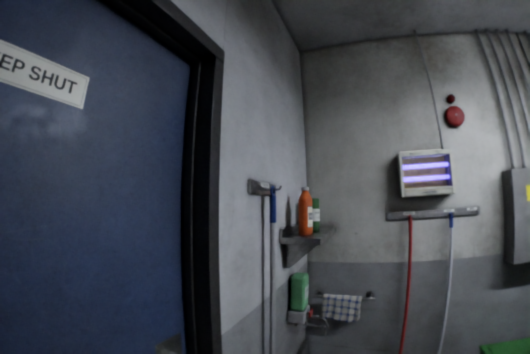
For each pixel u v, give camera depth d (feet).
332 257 5.150
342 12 4.546
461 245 3.983
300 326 4.669
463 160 4.203
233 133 2.599
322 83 5.812
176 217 2.076
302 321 3.716
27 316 0.817
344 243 5.091
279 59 4.390
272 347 2.777
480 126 4.079
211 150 2.157
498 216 3.680
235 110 2.670
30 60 0.942
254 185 2.899
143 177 1.769
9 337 0.686
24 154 0.951
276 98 4.023
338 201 5.287
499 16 3.383
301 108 5.712
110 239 1.440
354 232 5.037
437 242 4.234
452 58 4.466
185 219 2.112
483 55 4.096
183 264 2.108
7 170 0.857
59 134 1.154
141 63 1.760
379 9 4.280
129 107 1.662
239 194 2.634
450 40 4.500
